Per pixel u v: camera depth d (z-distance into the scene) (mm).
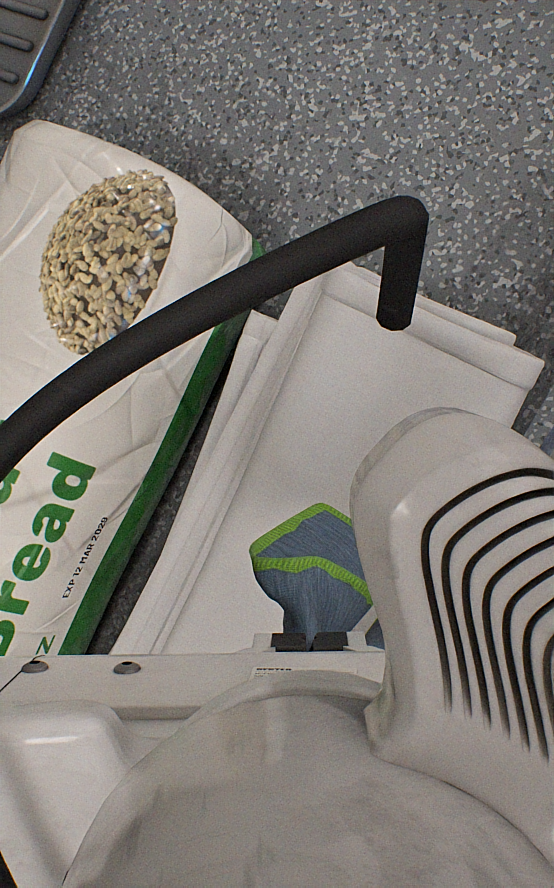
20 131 436
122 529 476
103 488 442
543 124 478
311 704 141
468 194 486
